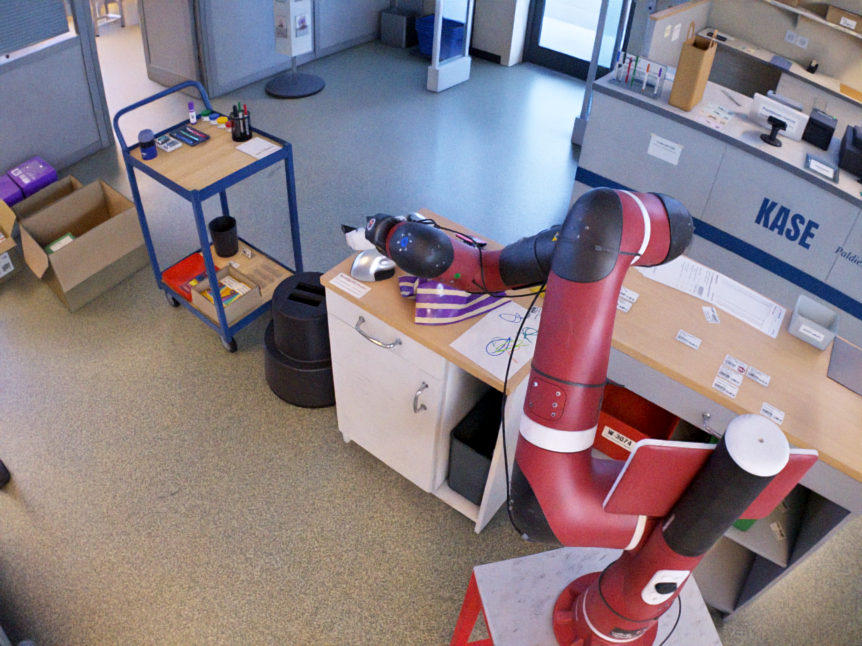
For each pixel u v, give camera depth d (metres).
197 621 1.575
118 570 1.653
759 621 1.652
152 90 4.431
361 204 3.280
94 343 2.375
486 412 1.927
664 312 1.420
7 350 2.282
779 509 1.521
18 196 2.794
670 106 2.445
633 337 1.348
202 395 2.235
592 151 2.792
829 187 2.105
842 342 1.380
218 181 1.879
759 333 1.388
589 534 0.789
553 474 0.779
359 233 1.199
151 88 4.465
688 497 0.672
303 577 1.738
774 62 3.374
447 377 1.526
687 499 0.673
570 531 0.790
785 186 2.267
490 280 1.097
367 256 1.561
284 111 4.136
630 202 0.728
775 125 2.270
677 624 0.989
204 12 3.808
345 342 1.710
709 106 2.518
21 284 2.612
